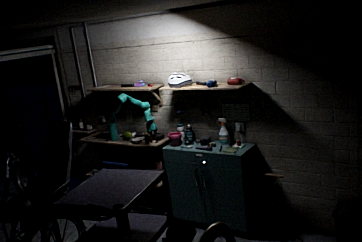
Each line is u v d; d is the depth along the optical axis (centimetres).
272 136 369.2
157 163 433.5
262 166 384.3
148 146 414.1
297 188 370.4
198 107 406.0
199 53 387.0
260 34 347.4
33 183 316.9
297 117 350.5
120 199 249.4
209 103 391.1
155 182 274.7
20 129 988.8
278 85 351.7
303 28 325.7
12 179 624.9
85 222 450.3
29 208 287.5
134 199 246.8
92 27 455.5
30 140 861.8
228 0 354.8
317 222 369.0
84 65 480.8
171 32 397.9
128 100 415.5
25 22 315.3
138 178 281.2
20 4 169.0
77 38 474.1
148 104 399.8
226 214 380.6
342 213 325.0
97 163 520.1
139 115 454.4
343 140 333.9
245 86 354.5
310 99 339.4
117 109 425.8
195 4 362.1
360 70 317.5
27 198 312.5
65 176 306.5
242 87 349.1
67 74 502.5
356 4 299.2
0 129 982.5
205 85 375.0
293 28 330.2
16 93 1729.8
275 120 362.9
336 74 321.7
